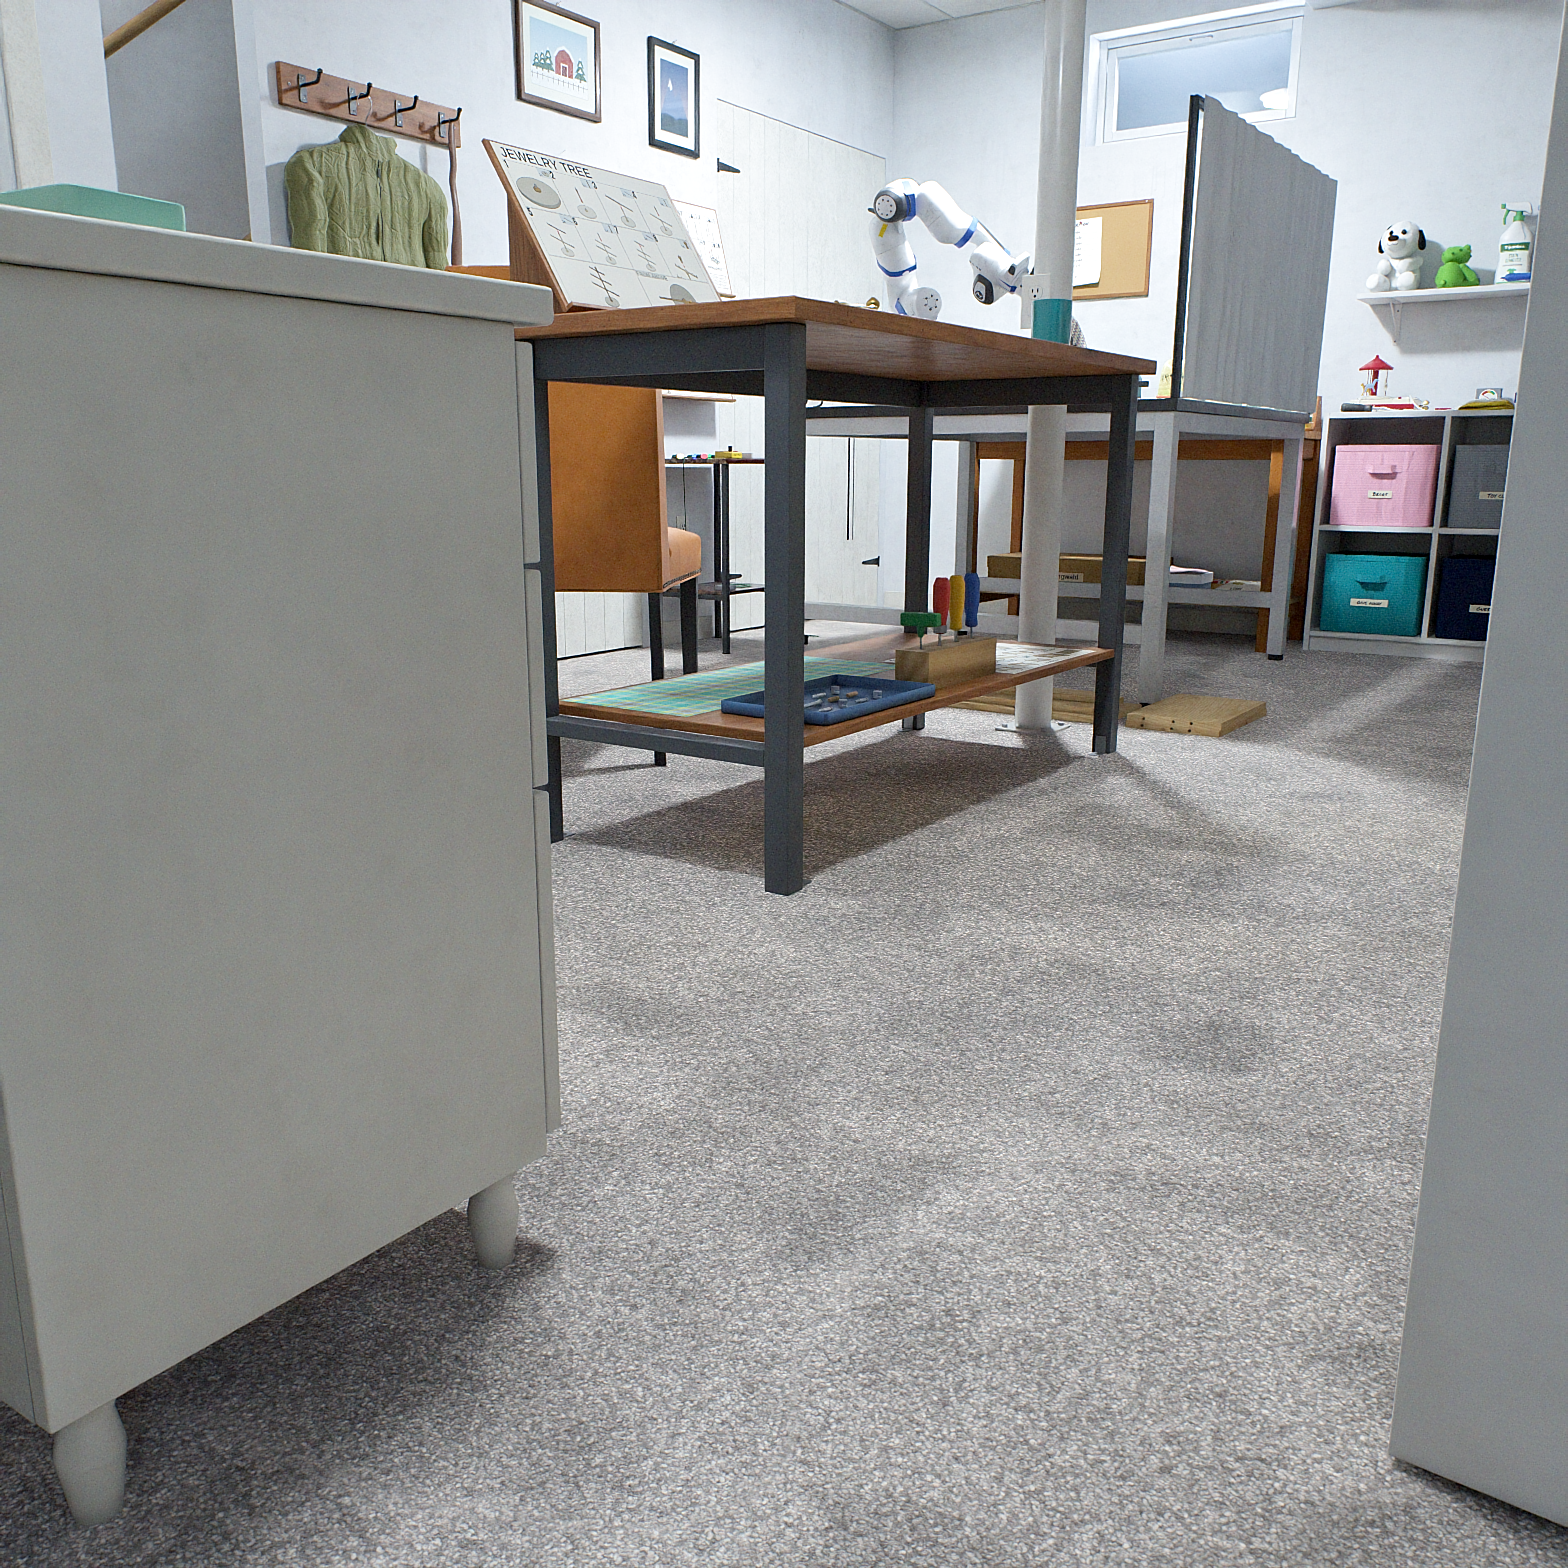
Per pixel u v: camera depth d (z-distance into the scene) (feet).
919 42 18.616
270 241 11.508
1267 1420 3.090
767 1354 3.314
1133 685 13.478
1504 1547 2.728
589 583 9.947
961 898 6.817
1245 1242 3.799
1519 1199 2.687
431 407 3.019
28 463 2.330
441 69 12.693
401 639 3.036
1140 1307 3.504
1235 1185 4.100
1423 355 15.891
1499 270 15.075
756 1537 2.748
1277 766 9.846
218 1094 2.805
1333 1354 3.320
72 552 2.412
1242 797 8.919
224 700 2.696
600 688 13.203
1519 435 2.450
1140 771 9.672
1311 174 13.400
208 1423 3.070
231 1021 2.807
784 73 16.912
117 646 2.502
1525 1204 2.682
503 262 13.616
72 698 2.446
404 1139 3.242
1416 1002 5.508
